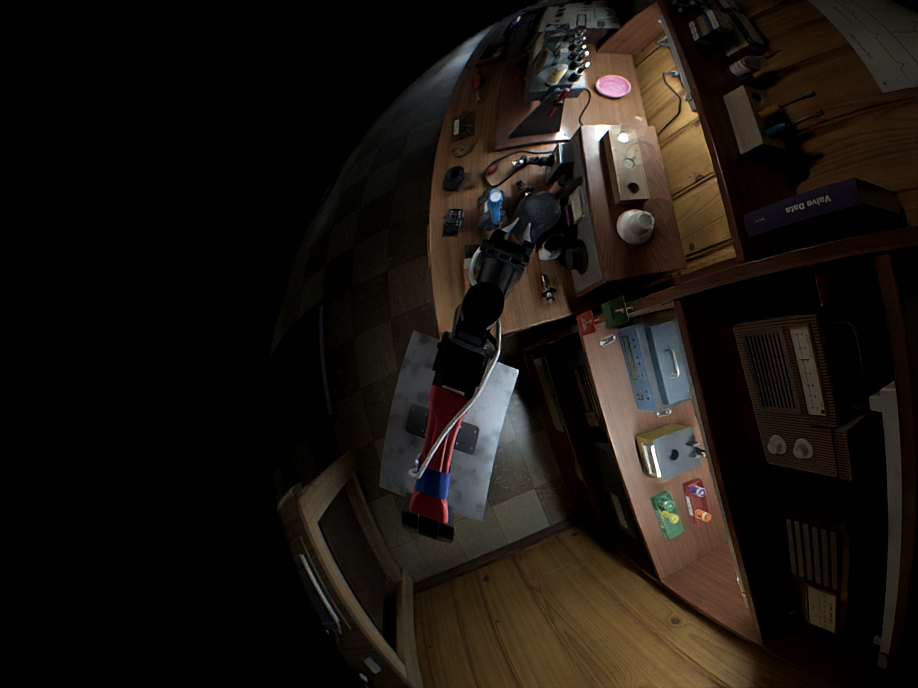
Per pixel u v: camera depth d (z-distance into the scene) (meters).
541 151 0.764
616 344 0.954
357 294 0.937
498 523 1.471
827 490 0.693
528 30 0.475
